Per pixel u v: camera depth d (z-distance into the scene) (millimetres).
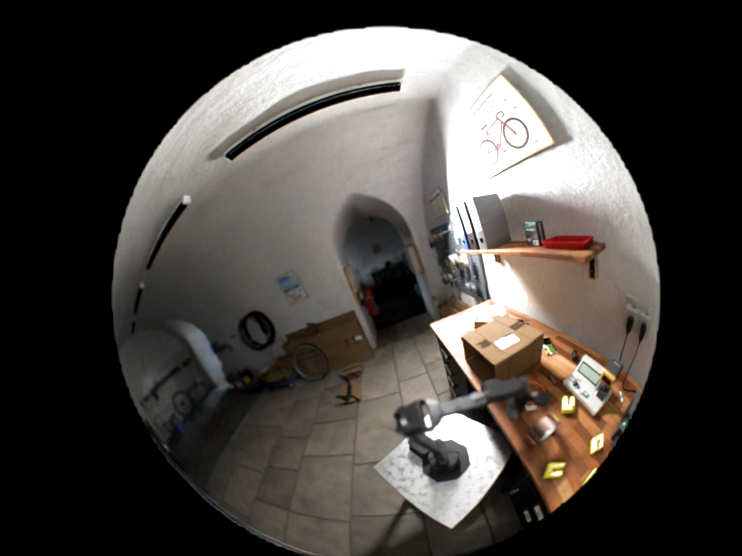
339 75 385
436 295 2783
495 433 520
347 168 1399
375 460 1058
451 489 360
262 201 1313
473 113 546
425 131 1130
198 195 703
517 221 788
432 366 2023
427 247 2569
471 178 995
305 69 248
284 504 575
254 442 1351
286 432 1531
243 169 827
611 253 270
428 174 1590
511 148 512
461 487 353
